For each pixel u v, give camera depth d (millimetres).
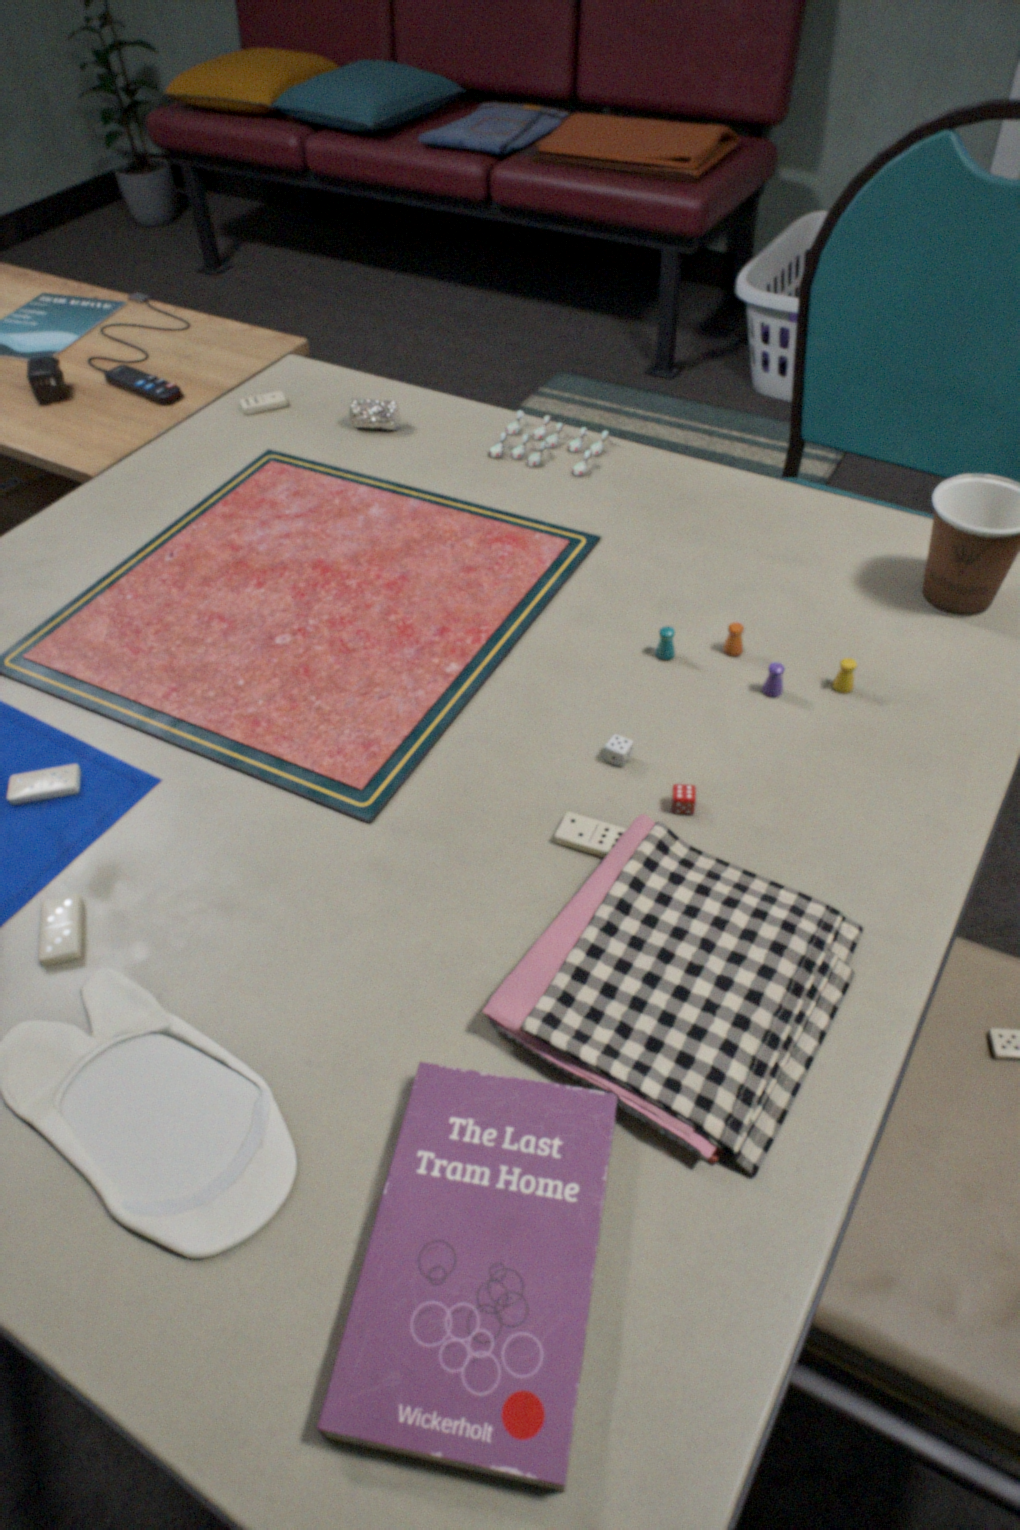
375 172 2745
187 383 1868
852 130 2651
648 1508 444
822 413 1410
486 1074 567
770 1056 572
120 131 3768
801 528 940
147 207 3593
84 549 965
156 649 852
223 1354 493
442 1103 556
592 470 1023
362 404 1082
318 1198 542
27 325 2060
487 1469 446
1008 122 2458
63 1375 490
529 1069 587
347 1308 504
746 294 2437
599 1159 532
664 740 762
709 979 601
